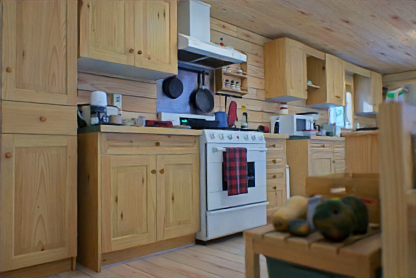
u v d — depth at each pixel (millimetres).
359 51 5195
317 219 1036
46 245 2099
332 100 4988
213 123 2895
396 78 6668
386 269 848
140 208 2409
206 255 2521
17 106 2015
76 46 2272
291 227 1103
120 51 2647
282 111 4306
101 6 2547
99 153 2212
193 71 3580
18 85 2028
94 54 2494
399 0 3456
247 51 4210
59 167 2168
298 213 1218
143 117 2773
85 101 2772
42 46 2125
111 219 2255
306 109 5107
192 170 2754
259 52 4374
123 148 2336
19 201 2007
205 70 3704
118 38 2634
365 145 1687
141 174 2425
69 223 2197
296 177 4069
